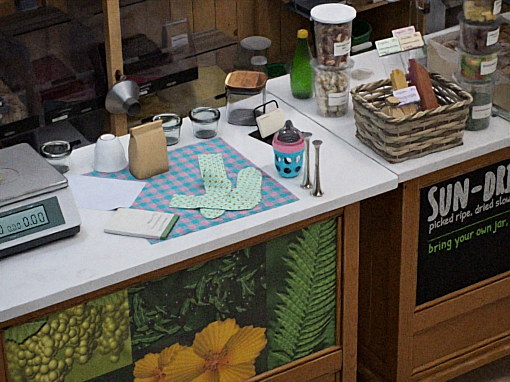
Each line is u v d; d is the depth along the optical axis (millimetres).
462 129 3758
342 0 5217
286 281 3661
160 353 3533
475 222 3989
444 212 3907
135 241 3400
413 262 3896
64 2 5239
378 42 3787
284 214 3495
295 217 3512
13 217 3331
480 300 4111
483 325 4181
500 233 4062
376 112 3665
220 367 3658
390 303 3969
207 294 3538
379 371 4124
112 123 5010
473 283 4085
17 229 3330
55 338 3344
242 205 3516
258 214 3497
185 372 3601
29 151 3508
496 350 4222
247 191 3582
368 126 3739
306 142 3550
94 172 3692
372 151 3765
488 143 3794
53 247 3383
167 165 3678
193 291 3510
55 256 3349
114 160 3682
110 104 4907
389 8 5826
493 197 3987
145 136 3620
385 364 4088
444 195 3881
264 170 3687
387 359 4062
